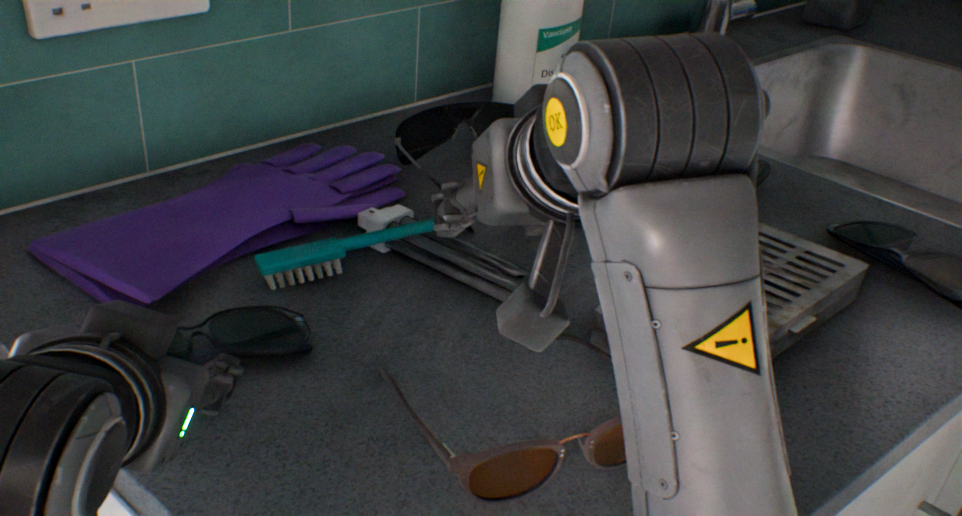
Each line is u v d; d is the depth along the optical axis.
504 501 0.559
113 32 0.807
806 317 0.701
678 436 0.369
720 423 0.366
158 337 0.447
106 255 0.733
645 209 0.366
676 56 0.369
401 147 0.892
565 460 0.593
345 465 0.579
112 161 0.864
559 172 0.422
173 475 0.565
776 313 0.689
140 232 0.771
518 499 0.563
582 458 0.595
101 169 0.861
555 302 0.466
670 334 0.367
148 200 0.852
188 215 0.797
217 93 0.901
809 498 0.575
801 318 0.698
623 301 0.380
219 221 0.791
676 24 1.322
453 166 0.943
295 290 0.740
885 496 0.772
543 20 0.960
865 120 1.367
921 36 1.396
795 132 1.382
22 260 0.757
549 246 0.465
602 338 0.686
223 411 0.616
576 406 0.638
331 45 0.959
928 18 1.478
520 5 0.953
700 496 0.367
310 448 0.591
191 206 0.808
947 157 1.304
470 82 1.114
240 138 0.942
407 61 1.035
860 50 1.338
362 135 0.996
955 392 0.672
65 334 0.456
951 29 1.434
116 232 0.769
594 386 0.657
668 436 0.371
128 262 0.729
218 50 0.880
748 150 0.375
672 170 0.374
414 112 1.055
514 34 0.972
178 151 0.904
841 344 0.715
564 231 0.467
